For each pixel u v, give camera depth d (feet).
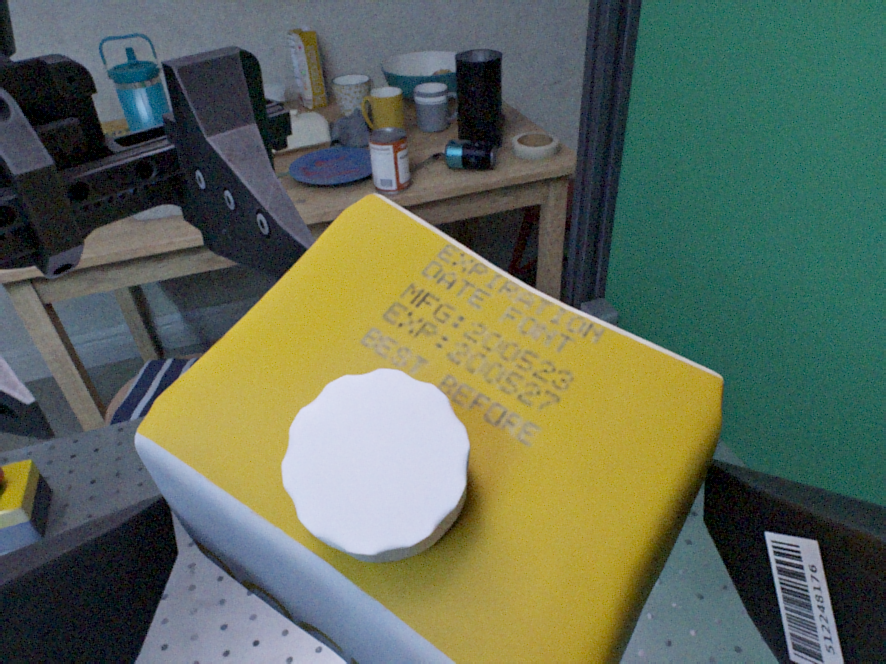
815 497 0.242
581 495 0.257
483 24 6.149
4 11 0.713
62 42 5.151
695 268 2.223
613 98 2.351
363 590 0.245
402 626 0.239
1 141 0.528
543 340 0.300
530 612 0.236
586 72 2.337
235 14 5.431
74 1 5.025
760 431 2.109
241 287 6.912
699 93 1.995
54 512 2.207
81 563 0.242
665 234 2.340
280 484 0.262
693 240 2.197
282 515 0.257
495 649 0.231
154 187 0.672
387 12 5.810
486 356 0.293
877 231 1.536
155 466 0.272
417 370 0.287
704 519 0.315
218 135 0.584
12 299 3.831
